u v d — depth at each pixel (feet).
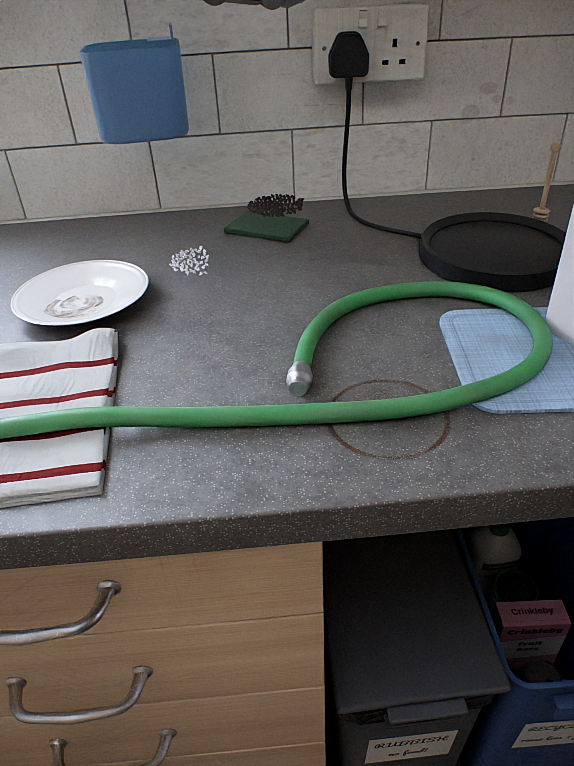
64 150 2.703
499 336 1.878
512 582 3.543
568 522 3.348
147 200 2.876
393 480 1.425
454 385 1.709
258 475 1.457
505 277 2.090
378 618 2.710
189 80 2.573
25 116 2.602
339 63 2.408
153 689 2.020
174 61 2.523
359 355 1.850
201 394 1.726
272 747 2.396
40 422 1.546
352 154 2.823
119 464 1.508
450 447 1.506
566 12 2.524
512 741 2.871
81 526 1.351
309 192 2.919
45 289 2.213
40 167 2.739
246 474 1.461
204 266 2.400
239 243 2.567
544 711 2.661
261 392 1.721
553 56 2.626
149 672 1.923
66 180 2.785
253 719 2.219
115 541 1.374
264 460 1.498
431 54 2.586
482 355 1.799
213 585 1.683
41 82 2.526
